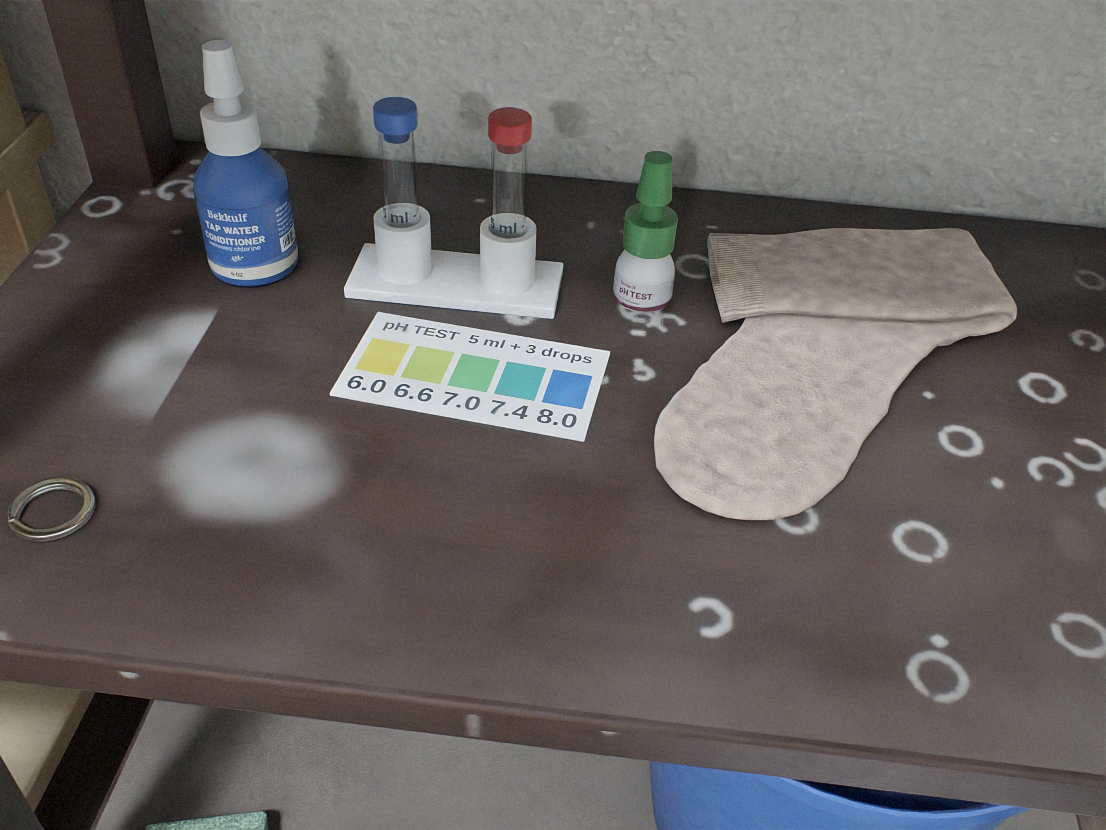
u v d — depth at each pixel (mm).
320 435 430
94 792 773
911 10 520
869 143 568
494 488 412
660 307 501
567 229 554
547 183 589
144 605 363
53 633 353
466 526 396
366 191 574
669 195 469
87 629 354
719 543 395
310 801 670
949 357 487
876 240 535
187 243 529
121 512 394
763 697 346
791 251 525
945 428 450
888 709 345
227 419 434
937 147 566
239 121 458
